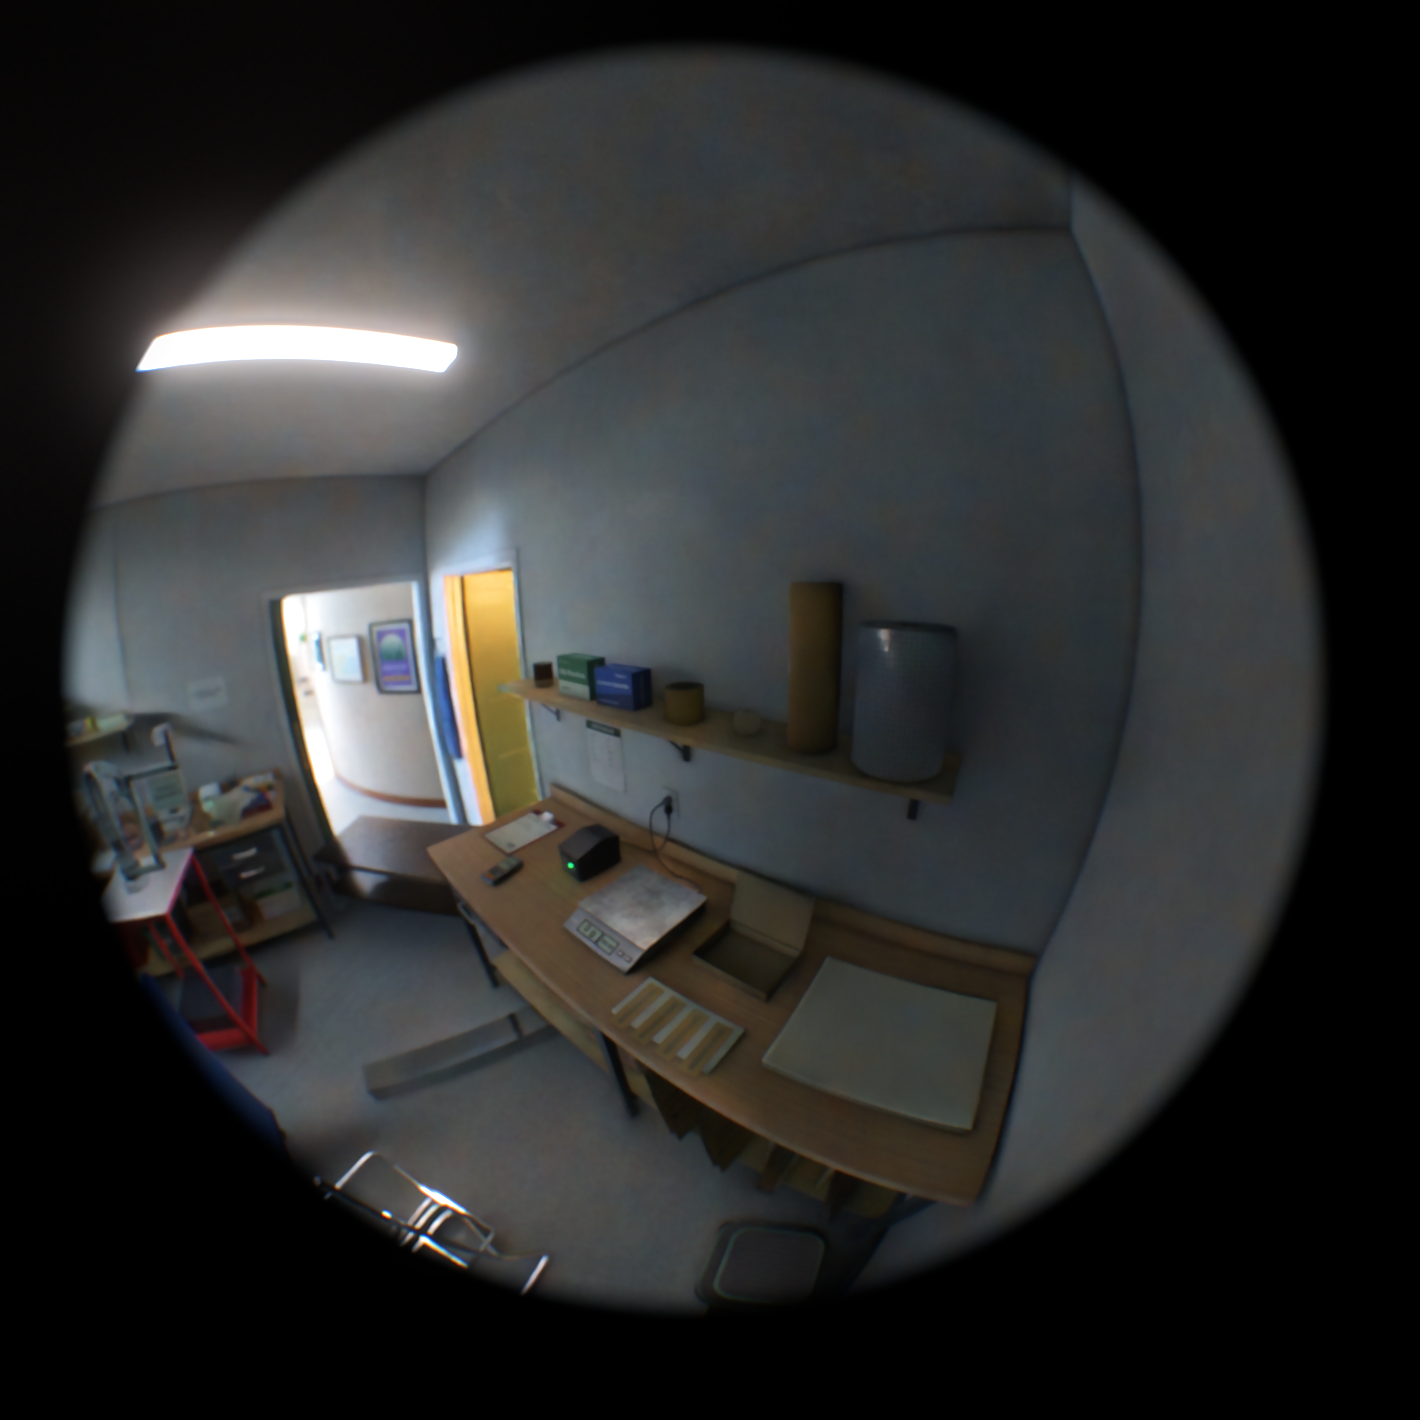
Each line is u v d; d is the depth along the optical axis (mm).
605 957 1038
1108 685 661
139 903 550
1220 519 255
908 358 774
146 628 1126
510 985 1744
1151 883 370
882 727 783
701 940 1134
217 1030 684
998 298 588
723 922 1208
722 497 1177
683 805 1513
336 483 2084
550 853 1565
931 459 816
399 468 2297
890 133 318
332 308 656
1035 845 804
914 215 555
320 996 1316
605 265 840
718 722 1195
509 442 1809
